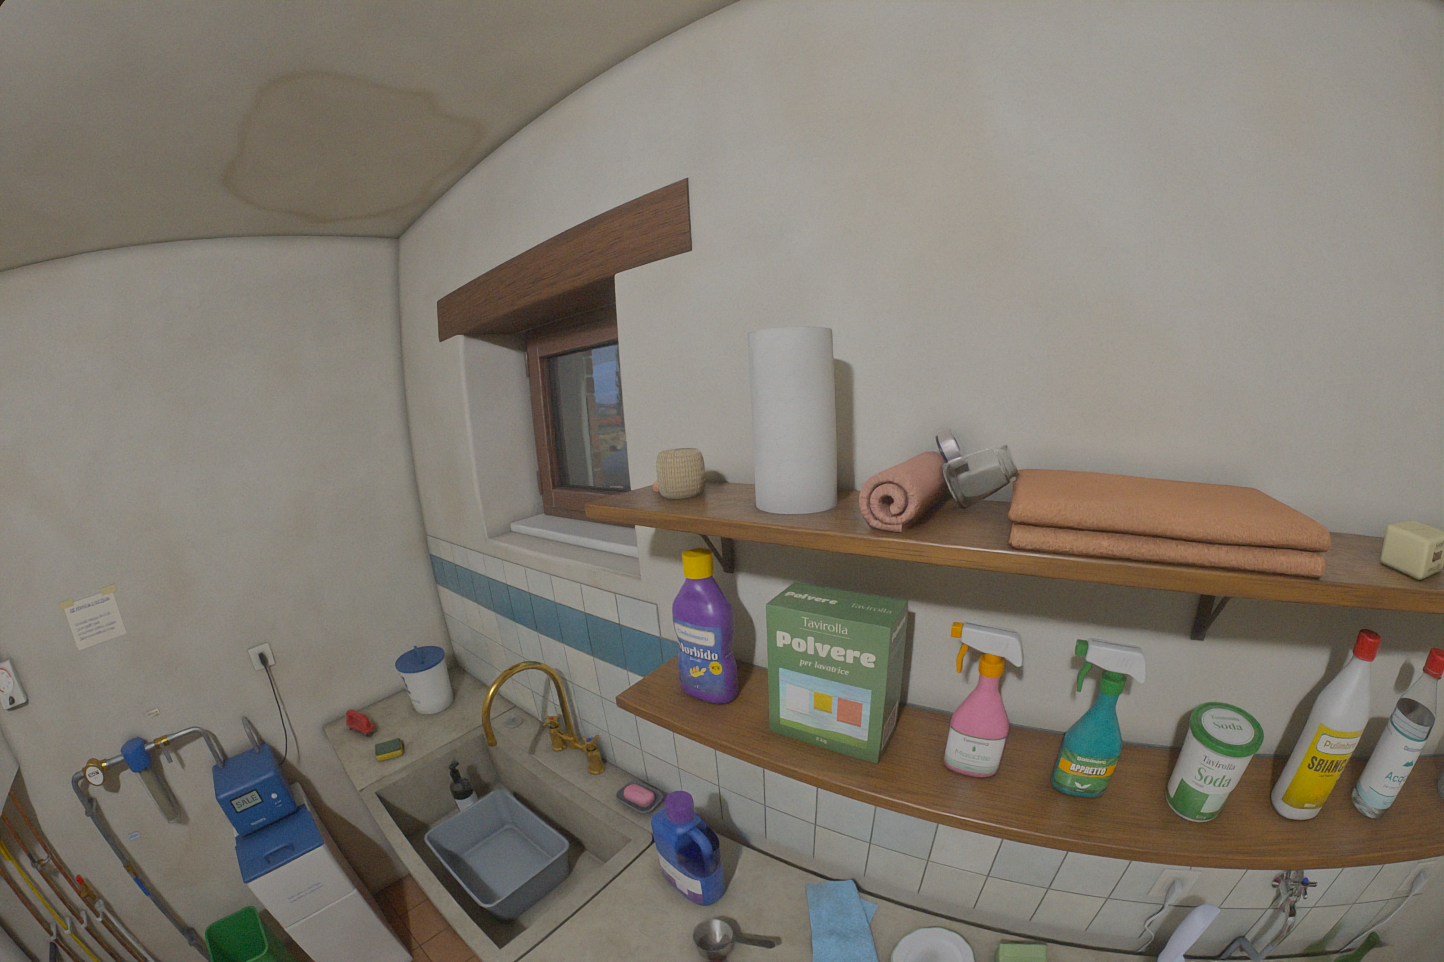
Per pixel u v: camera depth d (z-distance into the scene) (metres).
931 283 0.598
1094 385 0.510
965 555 0.449
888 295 0.636
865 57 0.539
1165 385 0.454
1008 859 0.691
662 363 0.888
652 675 0.906
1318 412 0.326
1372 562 0.231
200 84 0.342
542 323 1.341
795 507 0.608
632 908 0.846
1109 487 0.425
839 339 0.693
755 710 0.782
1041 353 0.540
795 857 1.003
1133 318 0.459
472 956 1.260
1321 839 0.230
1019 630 0.632
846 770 0.622
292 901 0.856
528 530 1.458
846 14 0.525
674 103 0.734
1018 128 0.466
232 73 0.372
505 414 1.472
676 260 0.818
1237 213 0.332
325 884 0.969
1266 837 0.289
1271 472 0.384
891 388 0.668
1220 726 0.378
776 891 0.883
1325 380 0.310
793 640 0.661
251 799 0.941
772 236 0.708
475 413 1.381
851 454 0.726
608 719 1.272
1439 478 0.194
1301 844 0.246
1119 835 0.402
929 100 0.516
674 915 0.830
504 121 0.919
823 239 0.665
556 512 1.558
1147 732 0.531
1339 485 0.319
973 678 0.686
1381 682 0.273
